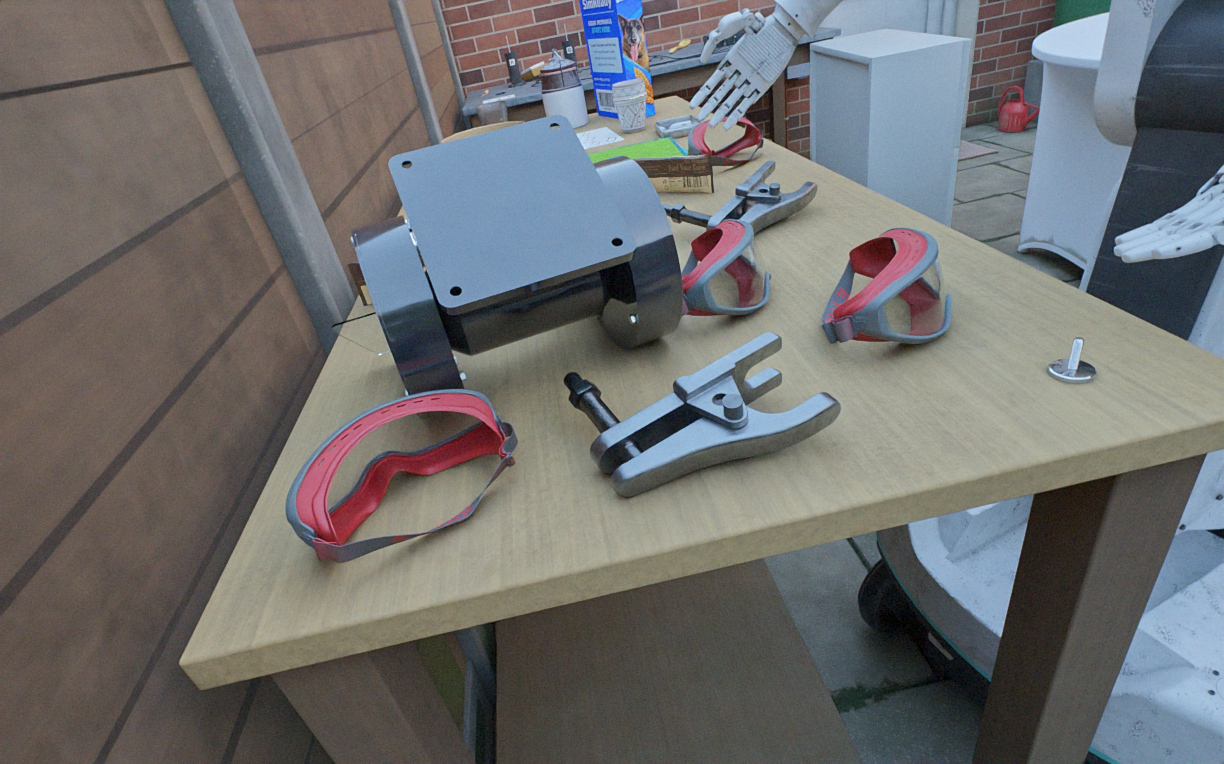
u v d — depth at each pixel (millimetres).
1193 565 923
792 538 420
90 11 515
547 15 3440
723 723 968
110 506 420
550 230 495
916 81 2367
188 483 504
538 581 408
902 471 430
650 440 476
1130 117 650
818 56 2937
